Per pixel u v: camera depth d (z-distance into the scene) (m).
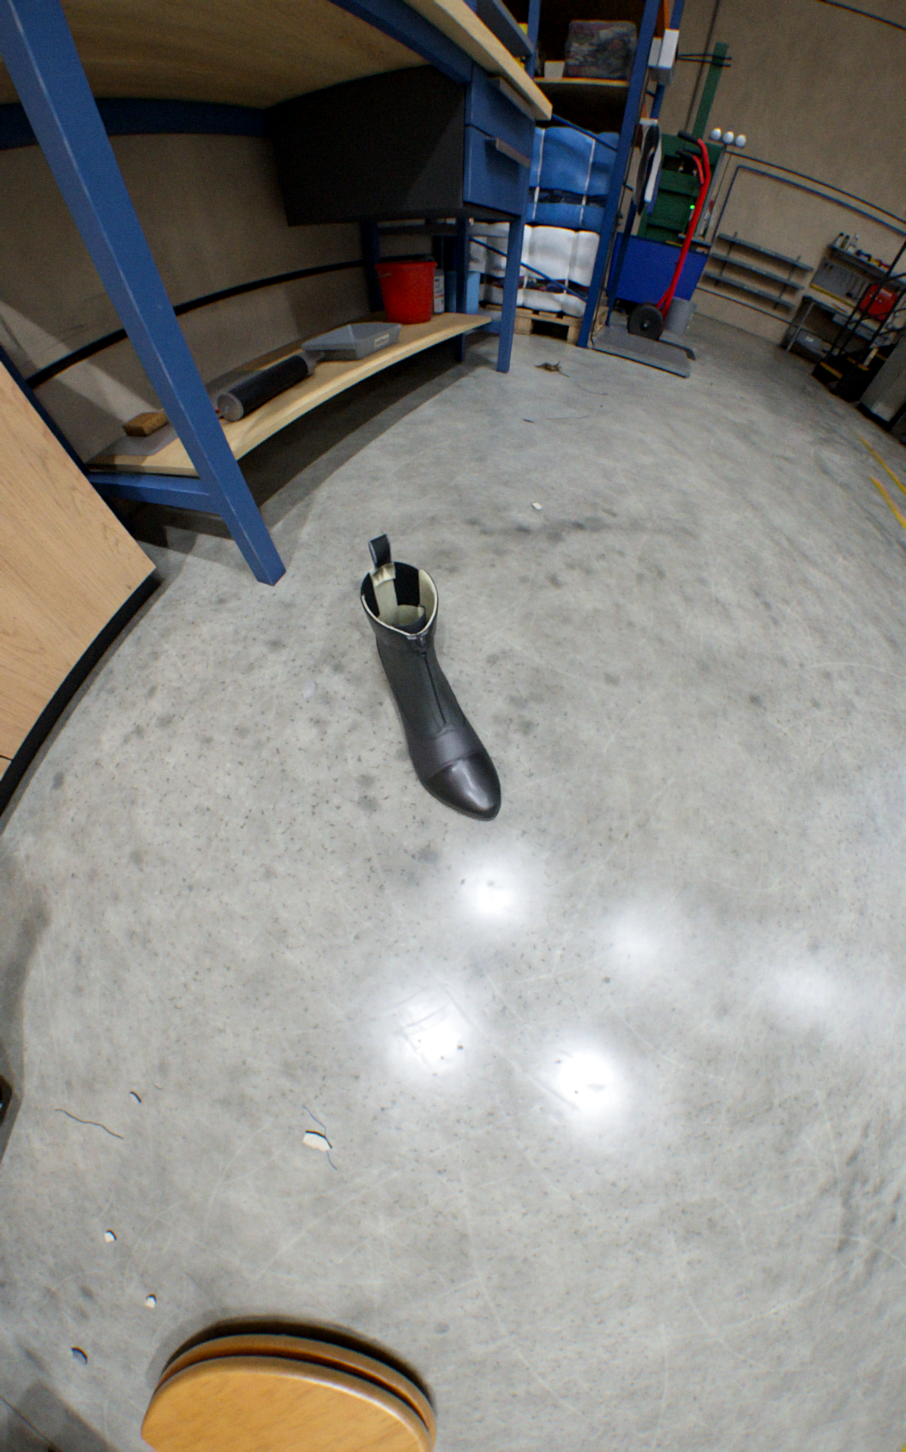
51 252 0.255
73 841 0.408
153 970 0.345
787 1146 0.229
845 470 1.082
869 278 1.952
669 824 0.443
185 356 0.266
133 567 0.517
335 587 0.610
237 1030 0.325
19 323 0.293
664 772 0.475
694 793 0.461
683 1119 0.272
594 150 0.644
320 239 0.708
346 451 0.828
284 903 0.399
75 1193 0.176
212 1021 0.326
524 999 0.356
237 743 0.487
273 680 0.531
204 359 0.693
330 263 0.802
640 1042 0.324
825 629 0.608
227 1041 0.317
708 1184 0.223
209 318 0.626
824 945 0.352
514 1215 0.228
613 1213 0.220
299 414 0.545
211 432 0.353
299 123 0.308
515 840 0.439
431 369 1.154
